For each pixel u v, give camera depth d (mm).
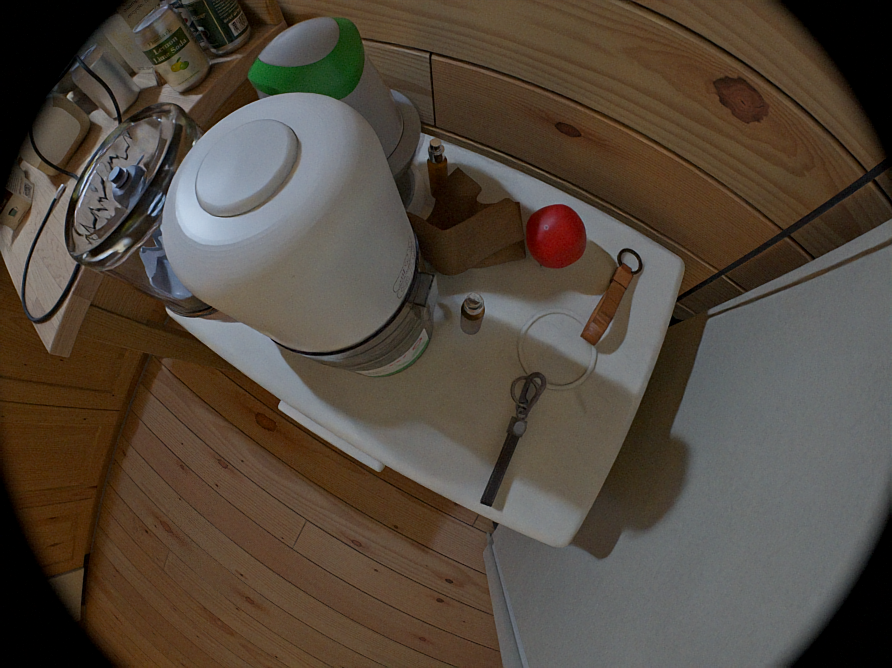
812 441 185
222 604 986
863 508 112
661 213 437
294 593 1007
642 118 318
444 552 1041
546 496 323
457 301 361
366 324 178
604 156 404
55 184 315
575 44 274
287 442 1115
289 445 1113
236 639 954
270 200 106
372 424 339
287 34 166
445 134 520
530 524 318
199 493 1075
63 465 771
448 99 440
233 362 356
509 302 360
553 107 372
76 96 368
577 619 354
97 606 929
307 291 121
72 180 312
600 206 500
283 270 109
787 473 198
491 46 323
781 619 126
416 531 1057
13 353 516
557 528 316
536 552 605
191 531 1045
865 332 162
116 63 265
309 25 168
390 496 1080
